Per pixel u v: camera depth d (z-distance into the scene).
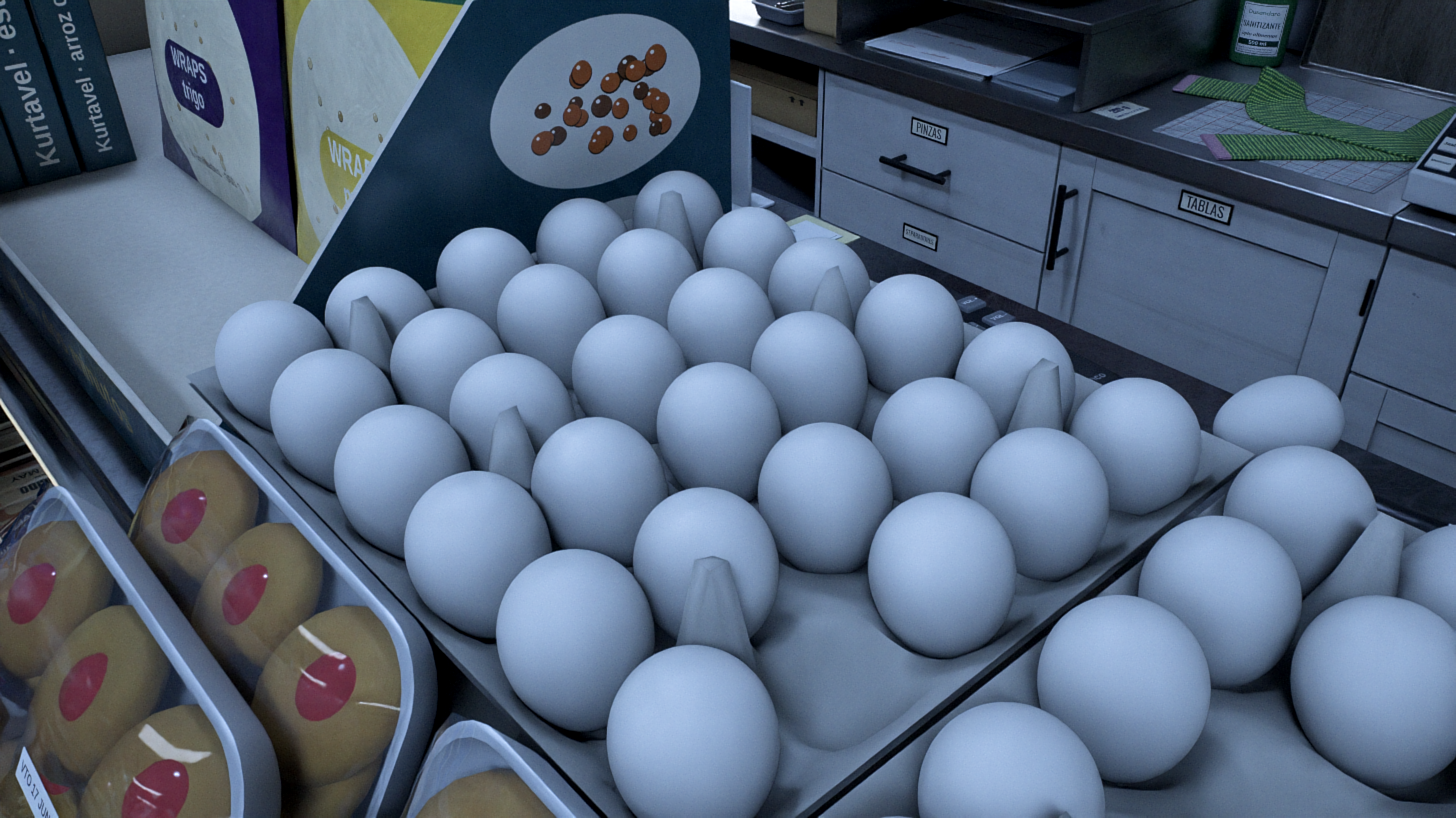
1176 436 0.370
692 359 0.451
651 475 0.363
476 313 0.479
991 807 0.252
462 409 0.391
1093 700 0.284
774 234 0.493
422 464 0.361
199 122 0.778
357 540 0.369
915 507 0.329
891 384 0.448
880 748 0.294
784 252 0.477
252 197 0.761
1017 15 1.720
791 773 0.302
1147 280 1.720
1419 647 0.281
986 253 1.923
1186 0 1.778
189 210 0.798
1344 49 1.840
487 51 0.492
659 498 0.367
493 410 0.386
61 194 0.823
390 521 0.363
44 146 0.830
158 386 0.607
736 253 0.491
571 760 0.294
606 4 0.522
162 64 0.801
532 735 0.299
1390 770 0.289
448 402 0.418
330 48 0.598
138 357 0.632
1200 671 0.286
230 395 0.429
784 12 2.086
